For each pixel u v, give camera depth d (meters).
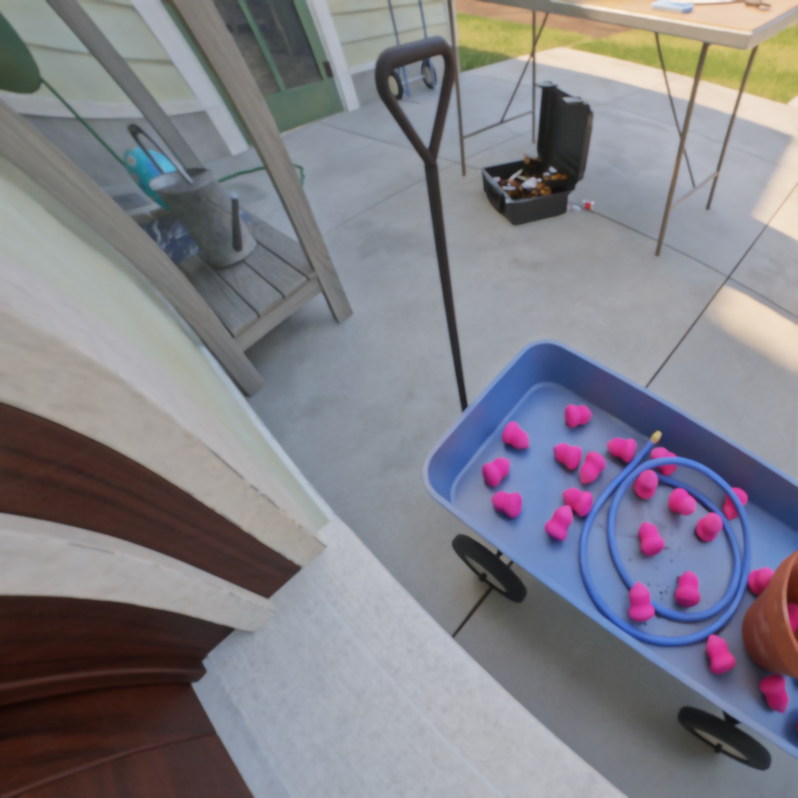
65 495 0.134
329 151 2.172
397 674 0.258
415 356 1.221
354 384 1.164
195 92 1.972
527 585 0.887
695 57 3.656
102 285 0.395
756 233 1.700
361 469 1.021
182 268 1.154
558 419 0.805
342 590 0.286
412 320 1.305
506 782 0.228
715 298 1.410
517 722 0.252
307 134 2.362
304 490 0.707
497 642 0.826
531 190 1.572
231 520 0.209
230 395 0.790
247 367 1.078
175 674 0.207
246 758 0.209
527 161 1.697
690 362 1.234
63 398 0.121
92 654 0.172
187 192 0.959
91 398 0.126
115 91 1.823
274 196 1.867
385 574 0.300
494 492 0.724
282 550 0.260
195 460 0.171
